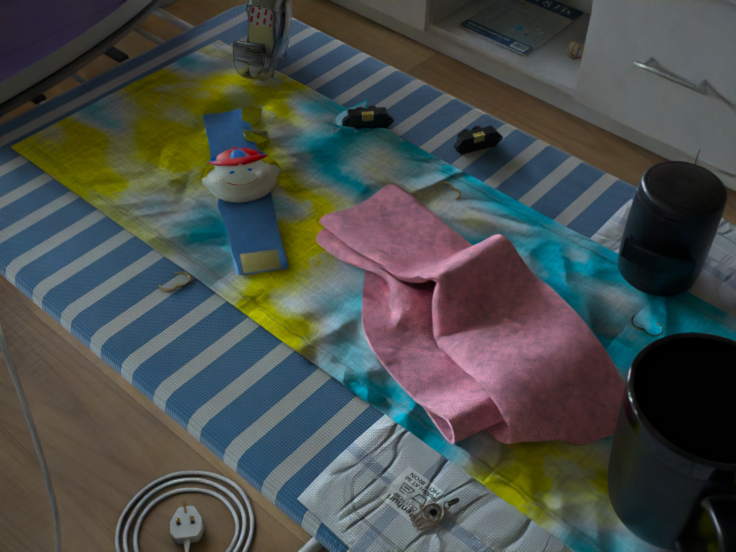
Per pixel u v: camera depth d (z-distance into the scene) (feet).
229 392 1.861
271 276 2.084
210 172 2.242
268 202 2.243
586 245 2.172
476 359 1.838
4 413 5.396
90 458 5.190
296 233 2.184
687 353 1.568
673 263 1.923
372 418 1.822
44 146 2.407
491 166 2.384
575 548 1.627
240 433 1.792
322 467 1.741
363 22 8.542
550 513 1.675
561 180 2.349
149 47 8.185
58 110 2.525
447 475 1.731
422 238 2.141
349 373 1.893
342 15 8.624
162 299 2.037
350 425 1.809
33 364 5.655
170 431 5.326
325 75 2.666
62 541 4.831
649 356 1.532
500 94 7.761
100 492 5.039
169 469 5.148
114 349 1.940
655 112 6.900
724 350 1.547
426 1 7.853
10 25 2.526
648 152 7.237
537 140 2.469
